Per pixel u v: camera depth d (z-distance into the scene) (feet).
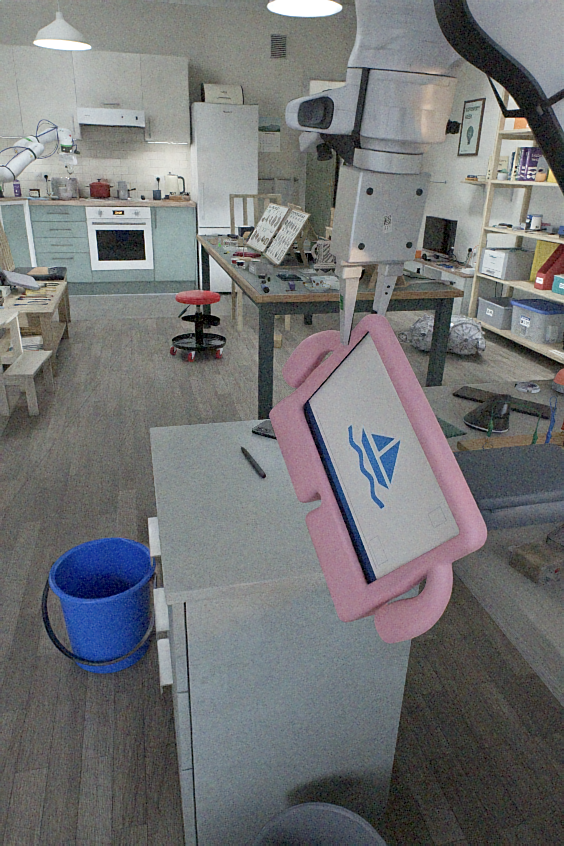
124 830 3.951
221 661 2.962
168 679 3.951
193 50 18.943
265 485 3.654
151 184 20.180
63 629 5.630
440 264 17.814
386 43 1.416
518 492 2.939
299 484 2.137
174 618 2.792
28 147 16.254
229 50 19.180
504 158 15.988
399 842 3.925
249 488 3.615
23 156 16.109
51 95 17.612
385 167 1.574
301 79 20.017
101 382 11.945
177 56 18.904
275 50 19.404
